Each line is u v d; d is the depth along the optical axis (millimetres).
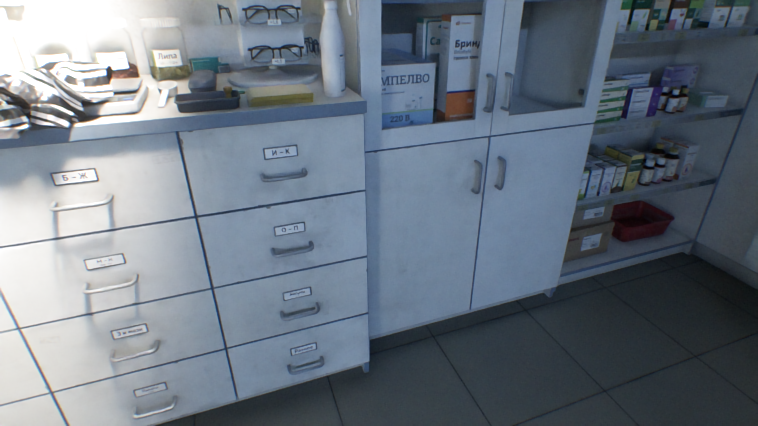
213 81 1020
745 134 1758
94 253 927
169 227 960
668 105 1628
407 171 1236
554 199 1497
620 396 1336
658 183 1789
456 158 1277
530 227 1514
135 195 906
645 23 1400
